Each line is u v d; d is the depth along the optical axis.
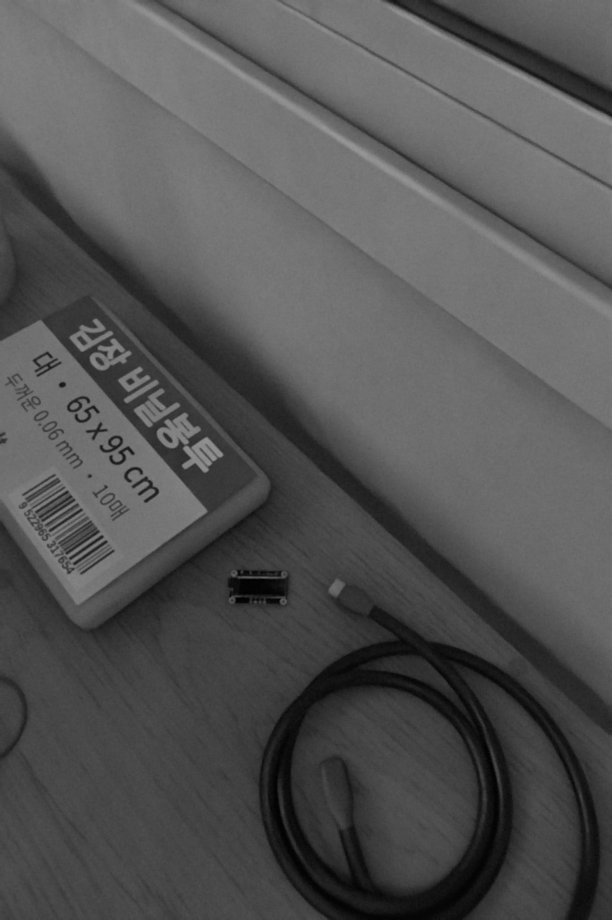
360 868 0.298
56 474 0.377
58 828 0.313
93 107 0.402
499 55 0.222
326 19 0.227
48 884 0.302
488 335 0.244
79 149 0.457
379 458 0.394
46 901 0.298
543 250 0.211
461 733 0.332
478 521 0.351
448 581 0.424
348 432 0.405
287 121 0.258
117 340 0.428
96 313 0.439
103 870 0.305
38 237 0.521
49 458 0.382
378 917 0.286
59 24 0.349
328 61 0.238
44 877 0.303
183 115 0.311
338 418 0.404
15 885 0.301
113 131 0.401
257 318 0.406
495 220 0.218
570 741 0.336
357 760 0.330
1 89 0.501
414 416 0.337
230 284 0.406
